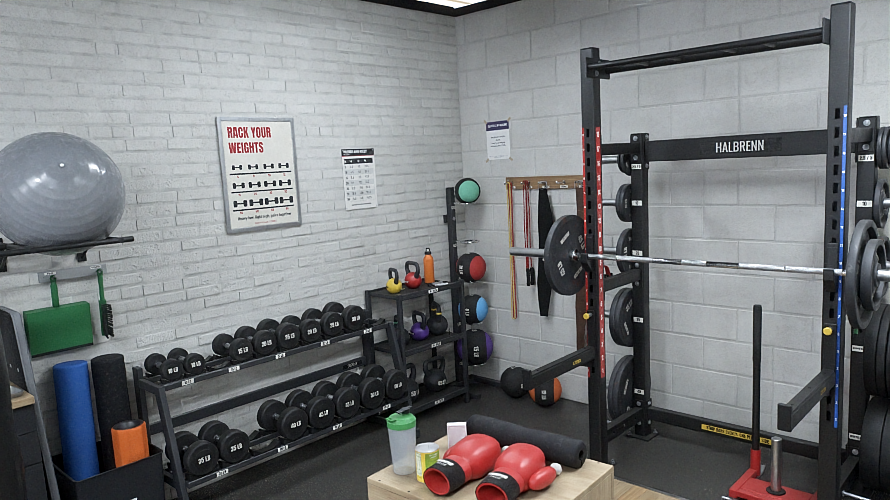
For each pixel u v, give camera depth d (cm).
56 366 315.2
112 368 323.7
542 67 464.6
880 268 270.7
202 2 365.8
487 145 507.4
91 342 329.1
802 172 361.9
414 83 484.6
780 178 369.9
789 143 337.9
